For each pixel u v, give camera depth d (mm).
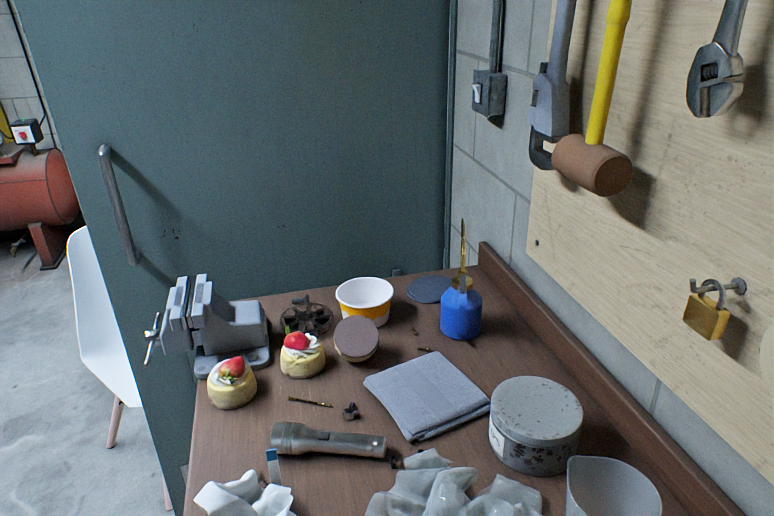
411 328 1052
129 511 1749
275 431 769
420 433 798
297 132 1276
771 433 550
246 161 1264
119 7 1057
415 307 1121
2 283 3097
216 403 872
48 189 3029
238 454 789
